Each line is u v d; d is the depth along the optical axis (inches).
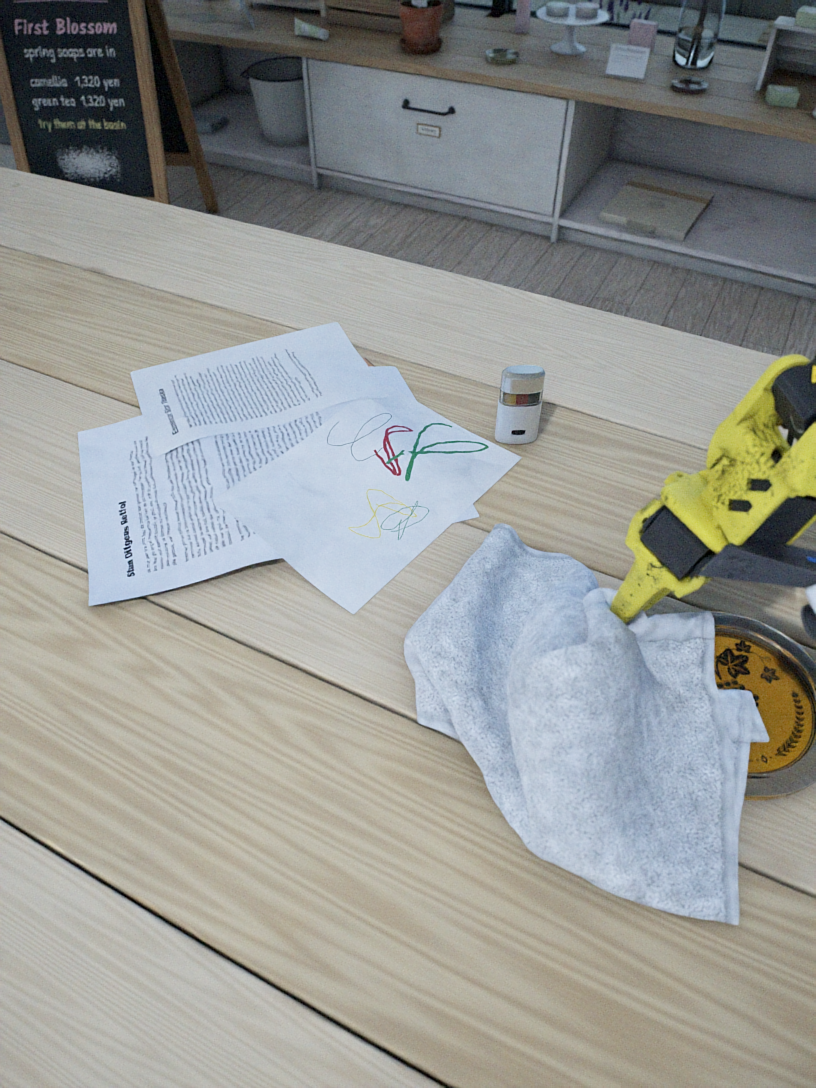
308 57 91.76
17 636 21.19
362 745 18.98
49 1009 15.14
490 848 17.28
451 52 89.17
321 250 35.04
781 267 84.56
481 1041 14.77
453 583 20.63
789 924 16.08
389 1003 15.24
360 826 17.64
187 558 22.81
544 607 18.06
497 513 24.09
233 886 16.77
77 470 25.56
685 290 87.11
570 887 16.69
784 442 14.65
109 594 21.86
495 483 24.96
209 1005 15.21
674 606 21.64
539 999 15.25
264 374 28.83
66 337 30.76
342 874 16.93
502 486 24.87
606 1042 14.72
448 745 18.96
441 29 95.42
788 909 16.28
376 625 21.32
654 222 89.31
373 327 30.87
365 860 17.13
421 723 19.08
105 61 77.72
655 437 26.38
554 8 85.59
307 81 94.55
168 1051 14.67
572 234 94.06
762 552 13.90
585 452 25.90
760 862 16.94
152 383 28.62
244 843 17.40
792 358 14.02
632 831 16.33
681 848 16.75
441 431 26.29
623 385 28.26
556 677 15.32
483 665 19.40
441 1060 14.57
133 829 17.62
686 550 15.04
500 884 16.75
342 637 21.07
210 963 15.73
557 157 87.07
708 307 84.77
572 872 16.57
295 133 105.99
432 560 22.84
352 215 99.71
